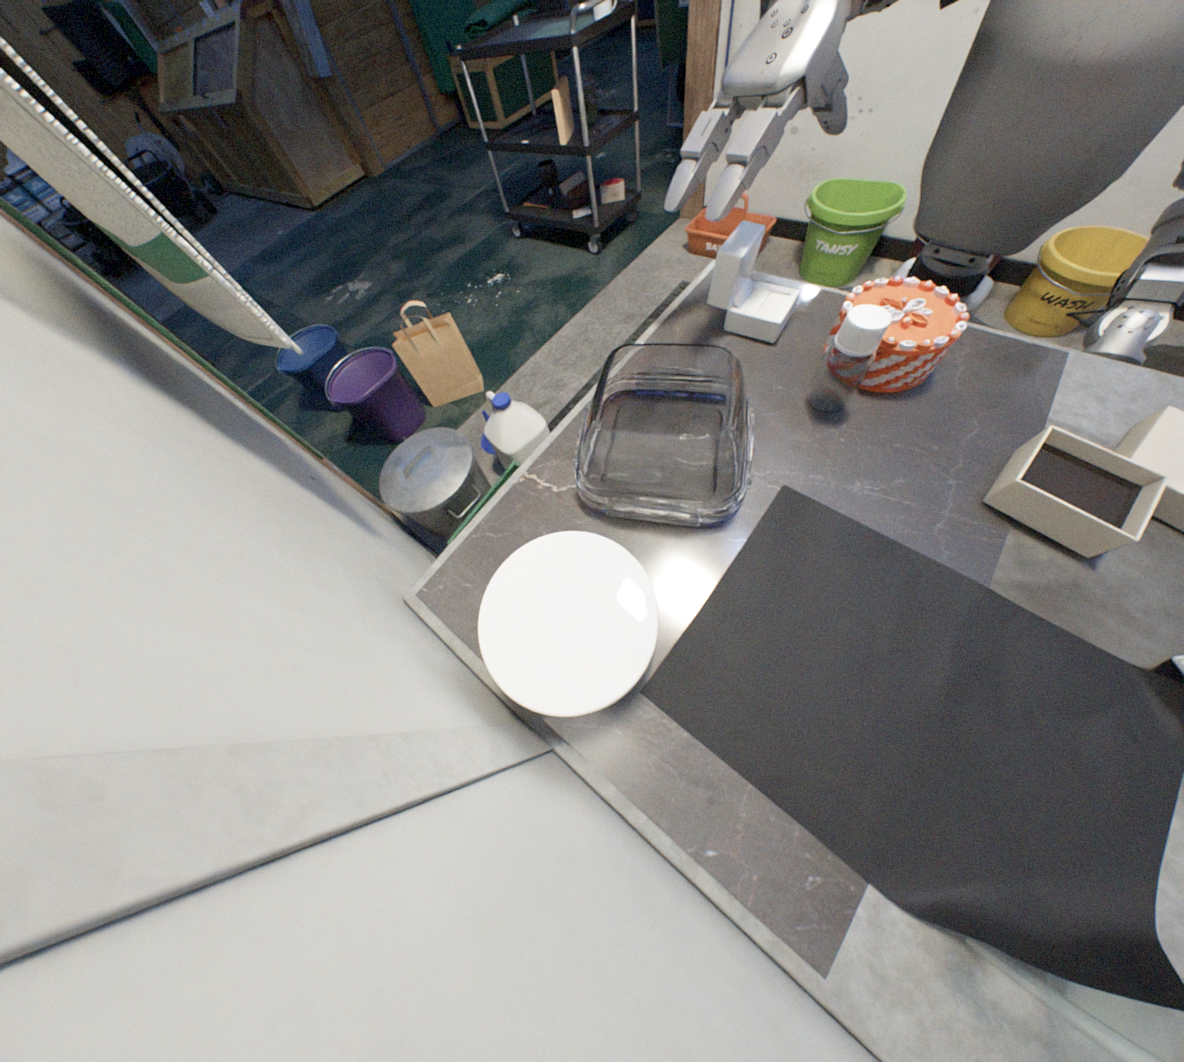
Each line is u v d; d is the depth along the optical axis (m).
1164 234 0.377
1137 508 0.238
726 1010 0.126
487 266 2.319
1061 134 0.344
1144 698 0.211
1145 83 0.297
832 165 1.562
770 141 0.284
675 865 0.222
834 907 0.198
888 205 1.467
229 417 0.515
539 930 0.100
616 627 0.226
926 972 0.181
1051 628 0.237
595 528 0.337
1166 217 0.377
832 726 0.236
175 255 0.280
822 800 0.220
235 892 0.058
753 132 0.282
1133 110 0.311
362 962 0.063
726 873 0.214
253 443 0.480
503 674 0.227
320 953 0.059
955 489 0.290
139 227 0.261
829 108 0.330
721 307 0.400
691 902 0.193
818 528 0.298
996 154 0.383
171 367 0.504
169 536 0.138
